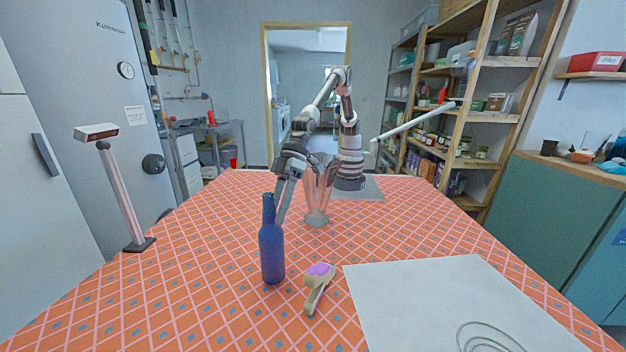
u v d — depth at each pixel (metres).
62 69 0.828
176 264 0.548
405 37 2.220
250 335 0.390
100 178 1.002
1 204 0.637
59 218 0.788
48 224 0.756
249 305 0.446
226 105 3.081
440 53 2.262
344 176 0.964
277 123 5.015
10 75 0.646
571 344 0.380
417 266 0.557
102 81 0.931
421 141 1.922
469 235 0.687
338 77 0.622
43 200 0.739
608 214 0.836
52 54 0.800
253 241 0.641
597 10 1.021
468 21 1.504
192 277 0.511
